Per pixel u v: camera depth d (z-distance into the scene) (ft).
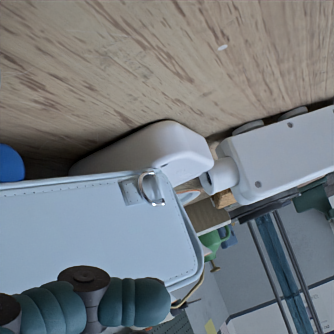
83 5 0.352
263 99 0.824
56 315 0.299
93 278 0.334
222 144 0.949
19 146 0.592
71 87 0.487
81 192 0.548
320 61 0.727
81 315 0.313
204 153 0.794
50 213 0.503
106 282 0.333
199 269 0.652
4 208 0.462
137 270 0.562
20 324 0.281
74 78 0.470
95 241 0.533
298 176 0.929
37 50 0.389
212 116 0.807
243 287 7.669
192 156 0.724
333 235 7.330
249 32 0.520
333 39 0.644
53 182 0.524
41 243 0.478
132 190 0.609
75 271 0.344
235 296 7.690
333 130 0.984
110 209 0.571
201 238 2.960
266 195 0.916
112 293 0.328
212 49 0.530
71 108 0.541
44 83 0.454
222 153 0.962
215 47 0.527
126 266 0.552
